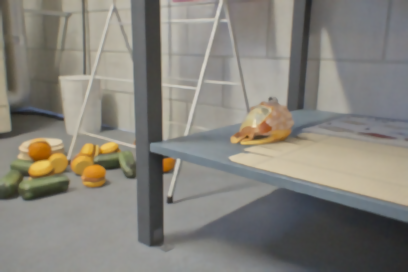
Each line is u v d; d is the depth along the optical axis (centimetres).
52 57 240.9
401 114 116.1
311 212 106.6
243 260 82.0
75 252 84.2
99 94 193.6
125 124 204.4
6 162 146.8
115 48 199.3
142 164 83.4
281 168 64.9
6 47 199.7
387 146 81.0
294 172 62.9
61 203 109.9
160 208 87.0
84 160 131.2
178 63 172.1
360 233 95.2
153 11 76.8
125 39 154.8
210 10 155.8
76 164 130.6
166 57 176.4
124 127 205.4
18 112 246.0
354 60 122.7
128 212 104.5
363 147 79.8
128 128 203.3
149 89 79.1
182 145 79.7
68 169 139.7
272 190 122.3
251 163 67.4
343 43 123.8
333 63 126.8
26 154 145.8
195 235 92.3
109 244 87.7
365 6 117.8
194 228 95.8
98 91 193.0
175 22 133.1
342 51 124.4
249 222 99.7
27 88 206.7
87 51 216.4
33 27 249.8
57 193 117.2
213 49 158.0
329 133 93.1
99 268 78.4
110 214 103.2
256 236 92.4
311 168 65.2
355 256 84.7
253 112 82.9
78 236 91.2
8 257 82.0
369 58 119.4
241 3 145.9
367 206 53.1
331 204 112.4
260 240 90.6
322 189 57.0
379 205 52.1
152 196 84.5
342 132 94.5
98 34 206.6
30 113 245.9
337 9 123.3
